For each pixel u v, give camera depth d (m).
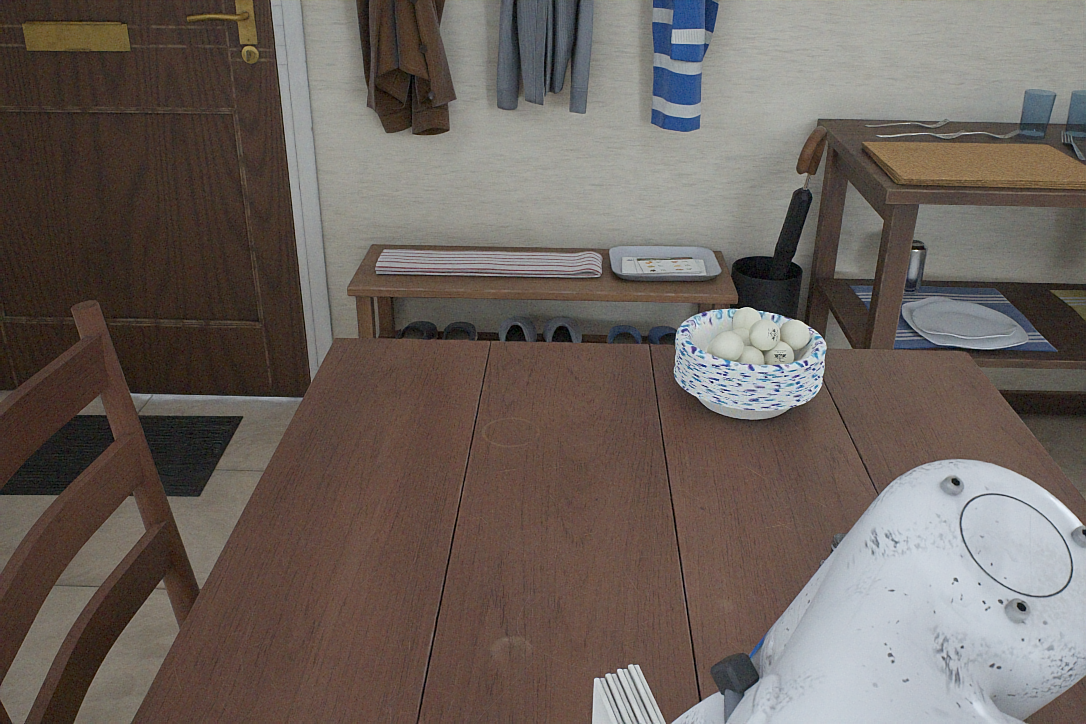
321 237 2.527
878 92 2.334
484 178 2.458
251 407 2.694
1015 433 1.115
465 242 2.533
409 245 2.521
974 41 2.276
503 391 1.195
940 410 1.162
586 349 1.303
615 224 2.500
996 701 0.271
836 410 1.160
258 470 2.411
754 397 1.087
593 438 1.097
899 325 2.195
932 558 0.273
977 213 2.456
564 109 2.377
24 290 2.629
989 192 1.814
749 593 0.861
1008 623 0.263
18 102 2.394
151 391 2.741
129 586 1.078
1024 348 2.092
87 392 1.029
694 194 2.459
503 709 0.738
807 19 2.267
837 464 1.053
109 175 2.481
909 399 1.186
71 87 2.374
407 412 1.146
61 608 1.947
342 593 0.856
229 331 2.651
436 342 1.319
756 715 0.247
